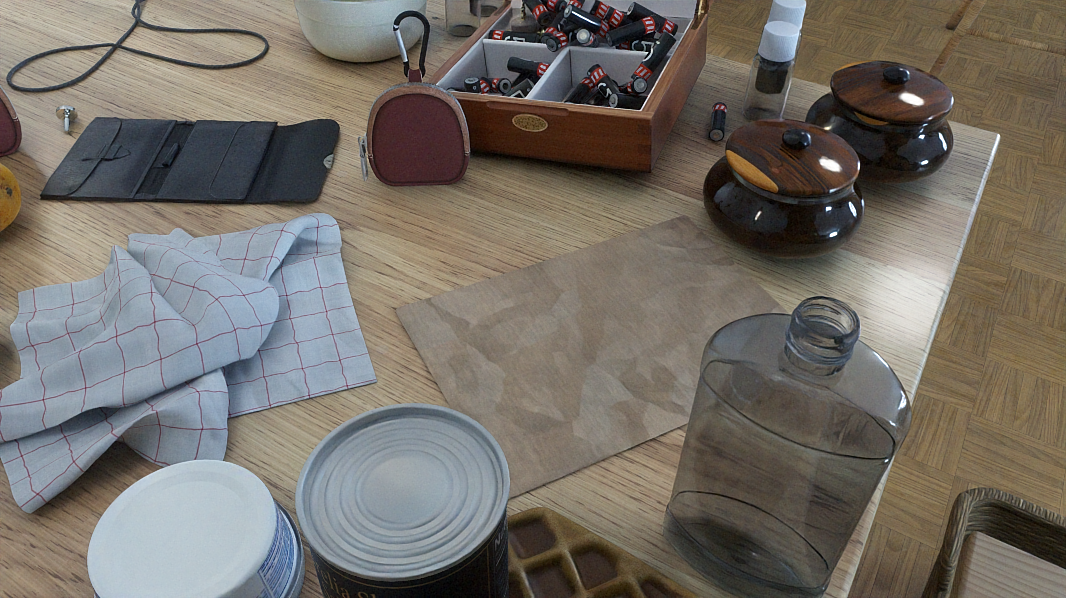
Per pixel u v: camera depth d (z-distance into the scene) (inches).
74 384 20.80
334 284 24.71
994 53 101.76
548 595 17.43
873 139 27.63
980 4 88.78
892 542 52.97
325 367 22.45
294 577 17.67
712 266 25.79
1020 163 84.48
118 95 32.45
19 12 37.43
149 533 16.76
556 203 28.03
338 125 30.70
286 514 18.83
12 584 17.86
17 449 20.31
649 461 20.51
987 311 68.60
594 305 24.41
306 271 24.63
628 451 20.72
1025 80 97.02
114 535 16.68
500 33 32.21
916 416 60.43
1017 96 94.29
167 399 20.62
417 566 12.56
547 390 22.03
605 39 32.34
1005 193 80.66
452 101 26.62
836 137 25.91
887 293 25.13
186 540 16.67
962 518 40.76
